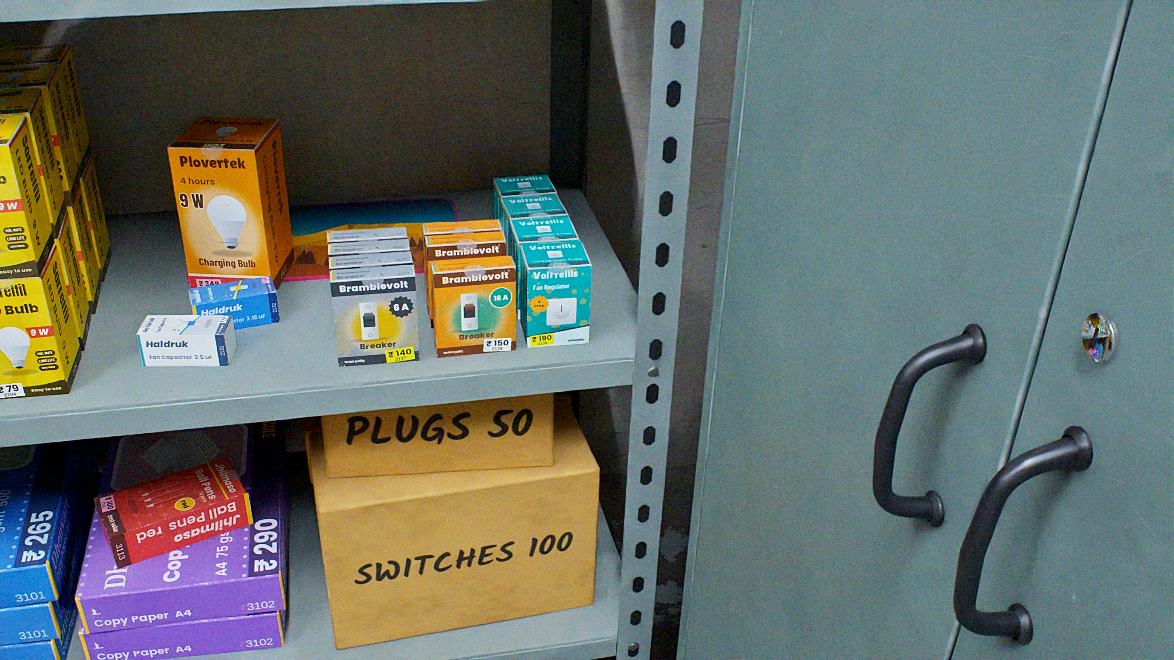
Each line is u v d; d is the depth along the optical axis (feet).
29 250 2.963
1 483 3.970
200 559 3.882
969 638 1.981
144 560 3.868
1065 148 1.595
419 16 4.190
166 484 3.998
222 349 3.322
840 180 2.340
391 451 3.760
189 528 3.910
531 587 4.081
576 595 4.162
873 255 2.223
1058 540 1.695
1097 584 1.608
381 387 3.321
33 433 3.148
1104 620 1.598
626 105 4.555
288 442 5.036
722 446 3.273
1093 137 1.541
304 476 4.841
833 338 2.446
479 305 3.360
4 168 2.837
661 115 3.058
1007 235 1.760
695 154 4.736
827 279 2.450
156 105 4.145
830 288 2.438
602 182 4.710
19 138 2.910
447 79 4.339
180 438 4.486
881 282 2.200
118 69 4.048
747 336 2.983
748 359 2.991
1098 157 1.525
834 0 2.285
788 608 2.858
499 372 3.389
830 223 2.408
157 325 3.327
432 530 3.819
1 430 3.121
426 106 4.376
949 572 2.033
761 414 2.931
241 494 3.967
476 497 3.796
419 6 4.171
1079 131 1.560
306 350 3.445
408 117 4.383
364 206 4.343
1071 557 1.665
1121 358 1.516
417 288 3.803
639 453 3.653
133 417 3.192
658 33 2.935
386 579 3.876
